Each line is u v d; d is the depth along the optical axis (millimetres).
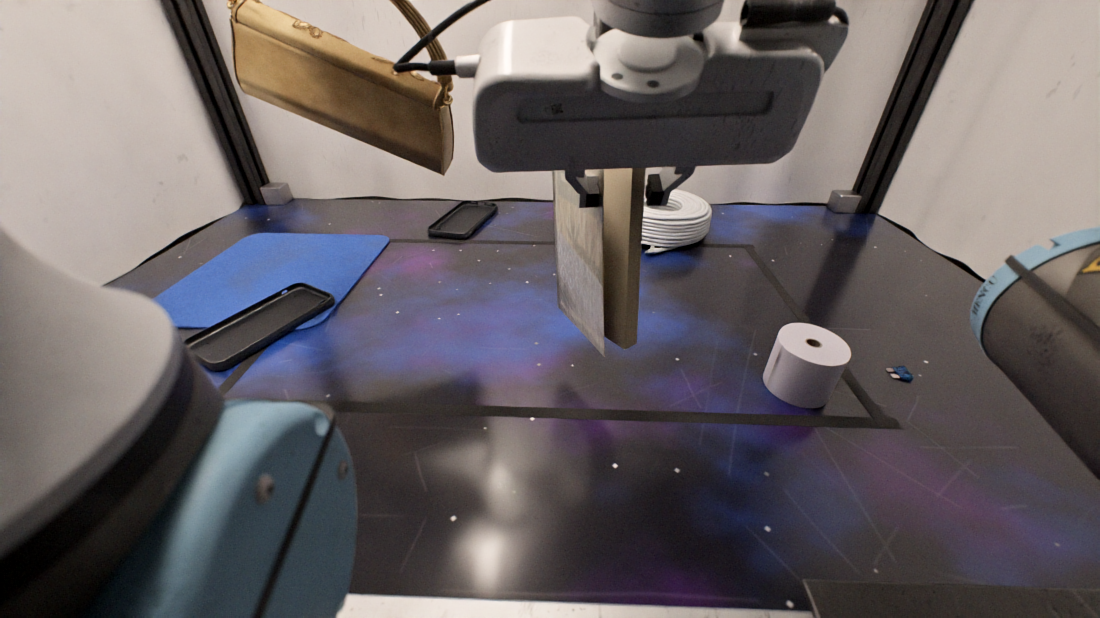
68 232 574
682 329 532
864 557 308
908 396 439
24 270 77
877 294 601
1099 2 507
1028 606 242
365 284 620
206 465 93
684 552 310
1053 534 322
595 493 349
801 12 210
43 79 545
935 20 672
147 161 692
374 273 647
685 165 276
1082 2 520
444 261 679
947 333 527
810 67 221
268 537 103
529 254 700
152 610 77
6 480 64
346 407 425
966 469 368
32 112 531
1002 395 440
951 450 384
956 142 693
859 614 238
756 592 289
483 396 438
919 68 708
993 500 344
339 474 142
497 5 729
